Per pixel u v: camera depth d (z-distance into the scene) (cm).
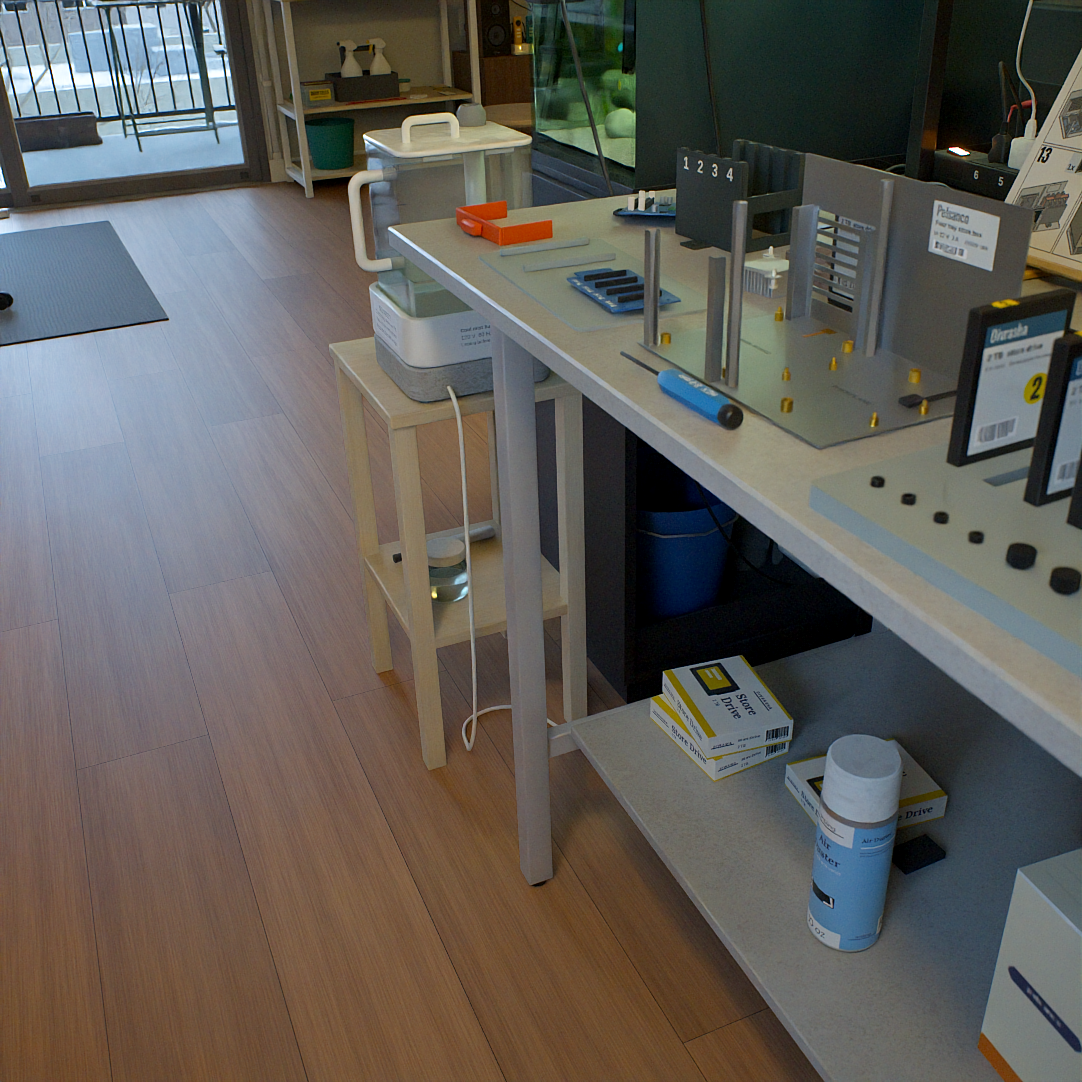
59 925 141.1
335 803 158.9
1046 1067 86.4
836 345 85.4
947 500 60.7
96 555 223.5
